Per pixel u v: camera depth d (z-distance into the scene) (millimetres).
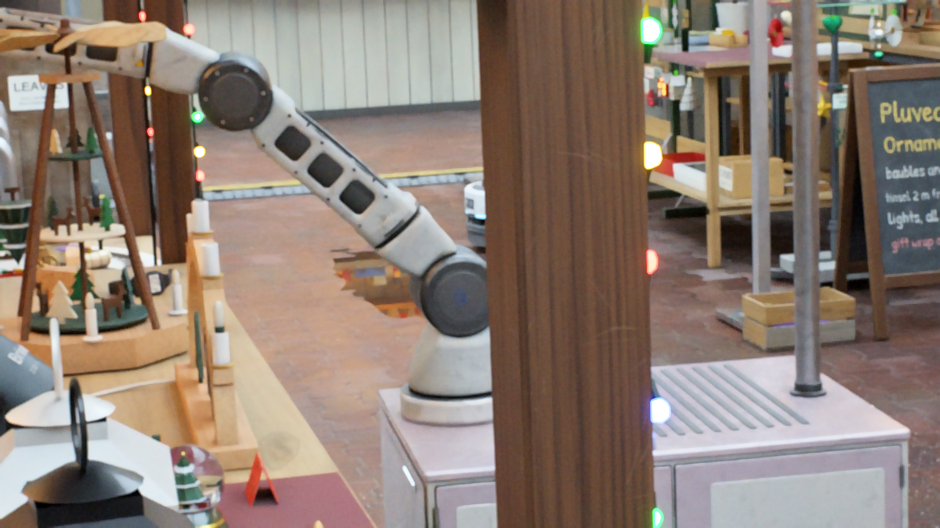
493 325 1058
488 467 2875
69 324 2557
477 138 12038
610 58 991
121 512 1133
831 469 2967
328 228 8913
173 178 3251
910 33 8359
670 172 8307
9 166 5938
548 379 1010
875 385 5741
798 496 2963
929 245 6345
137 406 2335
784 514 2964
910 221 6332
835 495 2974
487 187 1046
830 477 2967
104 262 3548
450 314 3097
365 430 5476
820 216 8708
